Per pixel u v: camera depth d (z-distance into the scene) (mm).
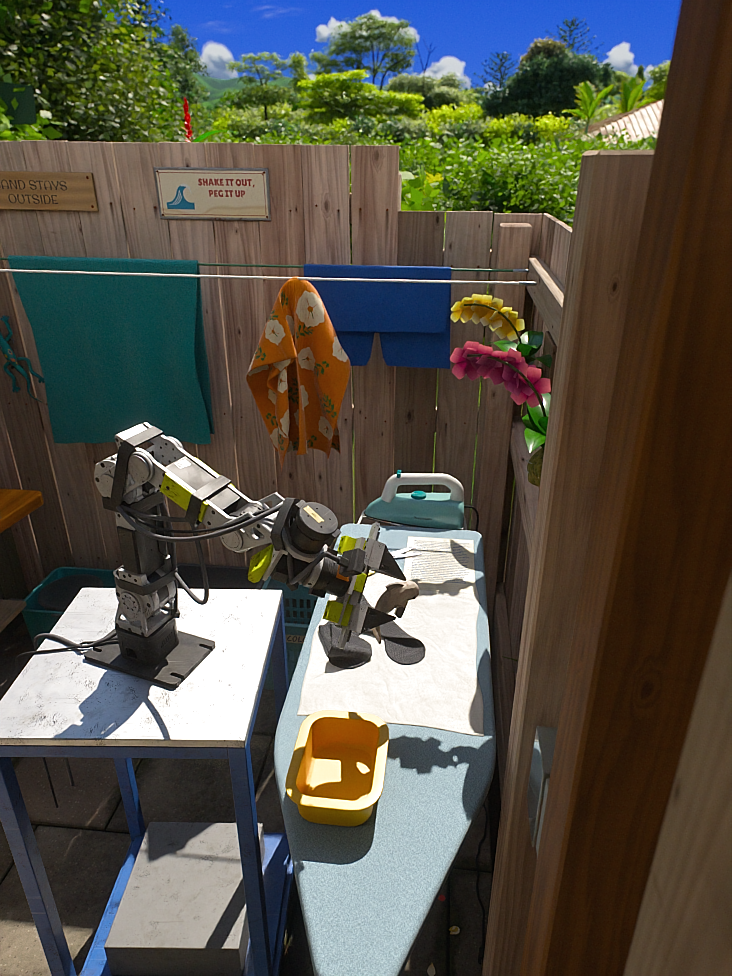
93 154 2066
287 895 1658
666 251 418
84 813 2018
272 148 2000
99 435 2335
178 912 1507
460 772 1078
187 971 1477
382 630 1385
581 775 595
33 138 10000
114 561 2731
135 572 1146
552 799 698
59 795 2074
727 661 306
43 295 2136
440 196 6926
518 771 1026
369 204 2037
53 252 2210
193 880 1572
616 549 498
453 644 1359
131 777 1706
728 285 408
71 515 2657
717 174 384
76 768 2164
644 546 491
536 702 964
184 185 2067
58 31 12433
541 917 732
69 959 1392
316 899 895
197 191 2070
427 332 2046
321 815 980
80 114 12172
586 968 711
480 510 2338
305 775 1050
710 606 506
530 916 804
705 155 381
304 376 1957
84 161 2078
